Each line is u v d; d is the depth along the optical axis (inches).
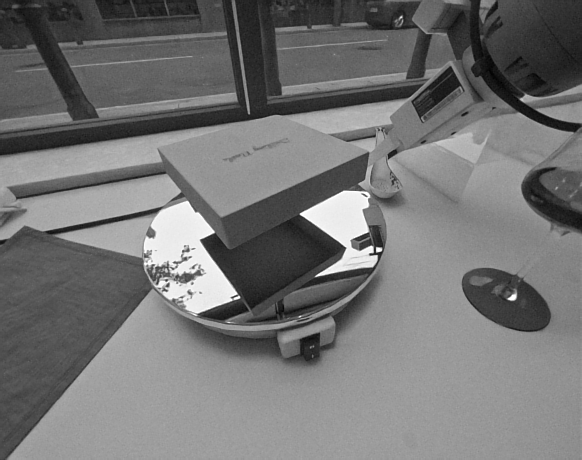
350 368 7.81
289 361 8.04
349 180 8.65
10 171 17.03
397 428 6.67
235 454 6.40
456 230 12.30
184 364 8.09
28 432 6.88
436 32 9.95
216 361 8.12
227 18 18.66
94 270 11.17
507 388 7.26
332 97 24.34
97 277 10.87
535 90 8.27
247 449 6.47
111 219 13.70
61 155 18.71
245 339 8.63
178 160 8.60
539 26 7.11
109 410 7.22
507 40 7.82
